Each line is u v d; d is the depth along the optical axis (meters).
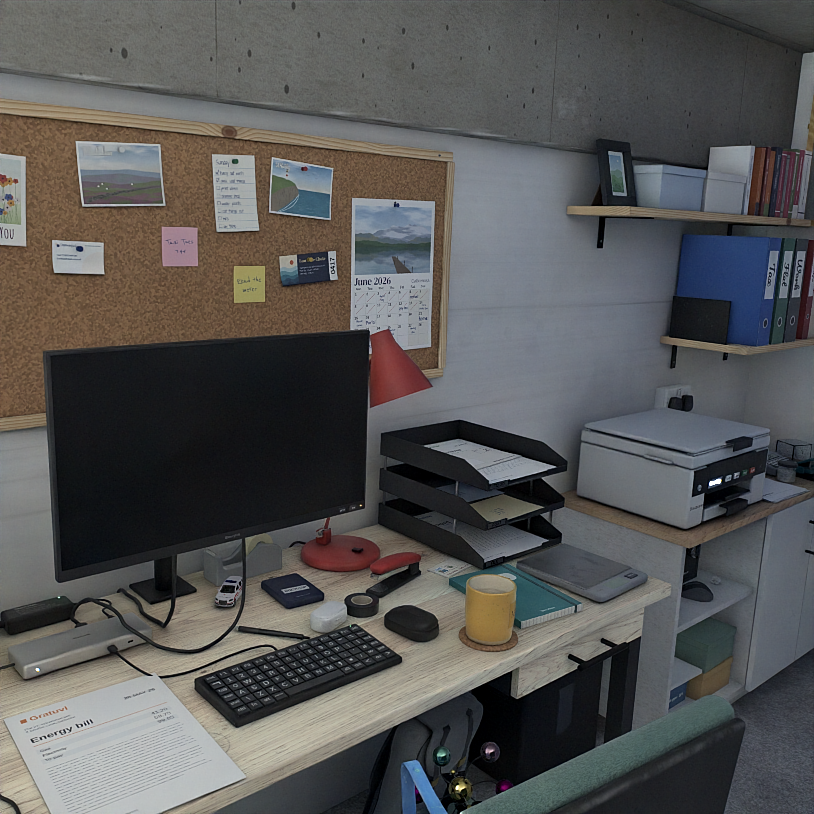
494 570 1.663
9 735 1.106
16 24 1.256
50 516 1.475
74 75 1.324
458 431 2.047
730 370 3.019
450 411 2.097
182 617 1.450
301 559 1.718
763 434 2.371
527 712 2.092
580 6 2.072
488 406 2.188
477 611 1.372
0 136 1.305
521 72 1.978
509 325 2.186
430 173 1.900
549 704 2.150
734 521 2.259
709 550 2.571
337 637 1.356
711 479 2.198
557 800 0.790
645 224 2.508
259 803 1.913
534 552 1.801
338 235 1.763
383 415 1.951
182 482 1.254
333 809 2.063
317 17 1.591
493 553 1.763
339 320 1.805
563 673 1.486
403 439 1.930
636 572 1.674
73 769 1.039
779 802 2.149
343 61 1.647
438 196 1.929
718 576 2.550
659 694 2.228
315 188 1.703
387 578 1.622
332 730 1.143
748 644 2.509
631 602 1.576
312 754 1.102
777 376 3.041
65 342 1.428
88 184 1.405
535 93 2.022
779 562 2.497
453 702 1.911
